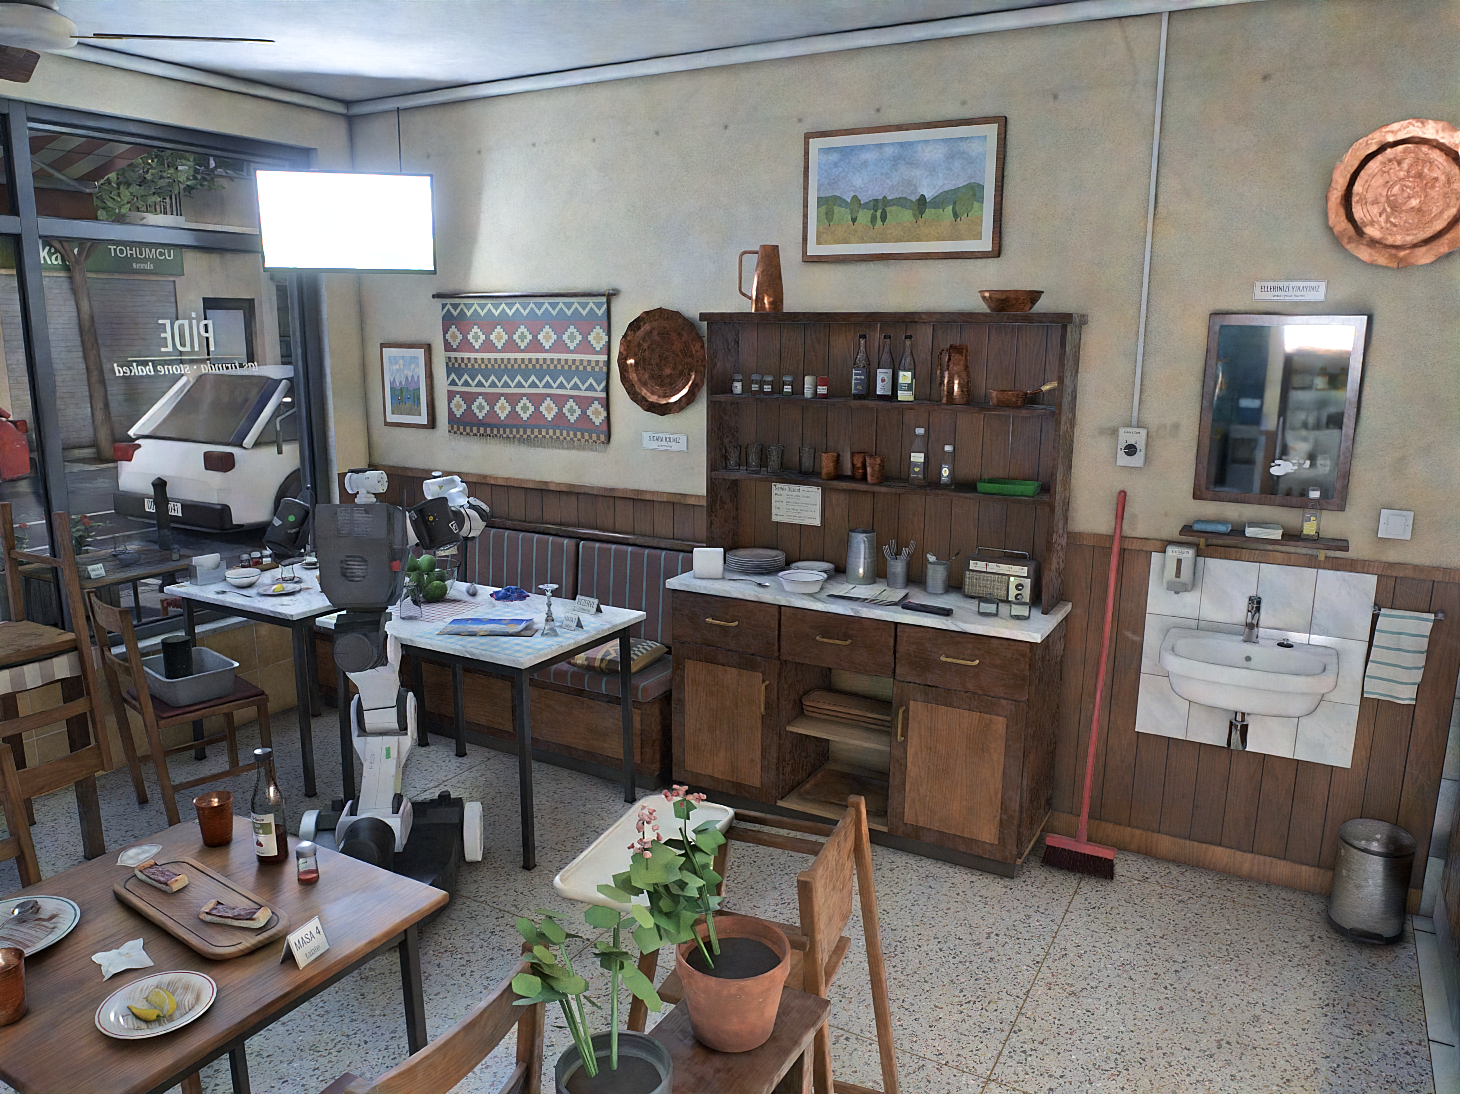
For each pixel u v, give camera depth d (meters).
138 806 3.942
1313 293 3.113
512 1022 1.556
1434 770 3.177
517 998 1.560
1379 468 3.112
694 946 1.532
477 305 4.682
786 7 3.357
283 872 2.011
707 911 1.515
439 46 3.843
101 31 3.606
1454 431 3.002
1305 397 3.155
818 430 3.968
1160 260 3.309
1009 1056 2.623
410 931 1.934
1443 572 3.065
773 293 3.791
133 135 4.090
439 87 4.504
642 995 1.297
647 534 4.467
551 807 3.992
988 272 3.579
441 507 3.182
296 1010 2.770
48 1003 1.599
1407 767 3.212
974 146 3.502
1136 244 3.335
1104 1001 2.843
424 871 3.173
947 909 3.304
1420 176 2.926
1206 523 3.287
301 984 1.668
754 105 3.888
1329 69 2.995
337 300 4.941
